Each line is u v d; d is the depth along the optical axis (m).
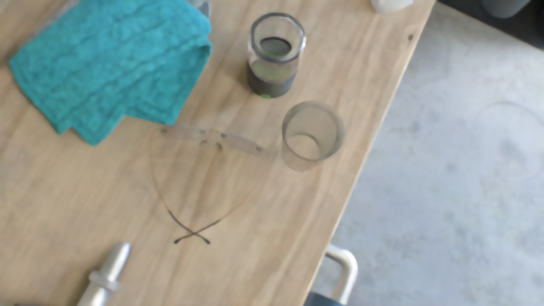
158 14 0.556
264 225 0.575
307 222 0.581
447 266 1.469
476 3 1.696
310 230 0.579
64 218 0.555
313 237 0.577
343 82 0.631
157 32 0.558
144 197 0.570
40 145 0.573
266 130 0.605
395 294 1.433
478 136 1.585
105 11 0.555
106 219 0.560
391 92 0.634
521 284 1.477
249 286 0.556
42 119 0.581
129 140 0.585
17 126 0.576
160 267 0.552
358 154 0.609
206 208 0.574
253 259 0.564
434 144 1.563
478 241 1.497
